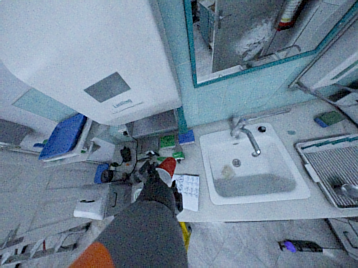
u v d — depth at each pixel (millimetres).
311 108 494
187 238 889
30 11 95
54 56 121
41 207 905
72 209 1139
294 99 488
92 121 470
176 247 71
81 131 401
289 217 362
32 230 811
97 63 136
